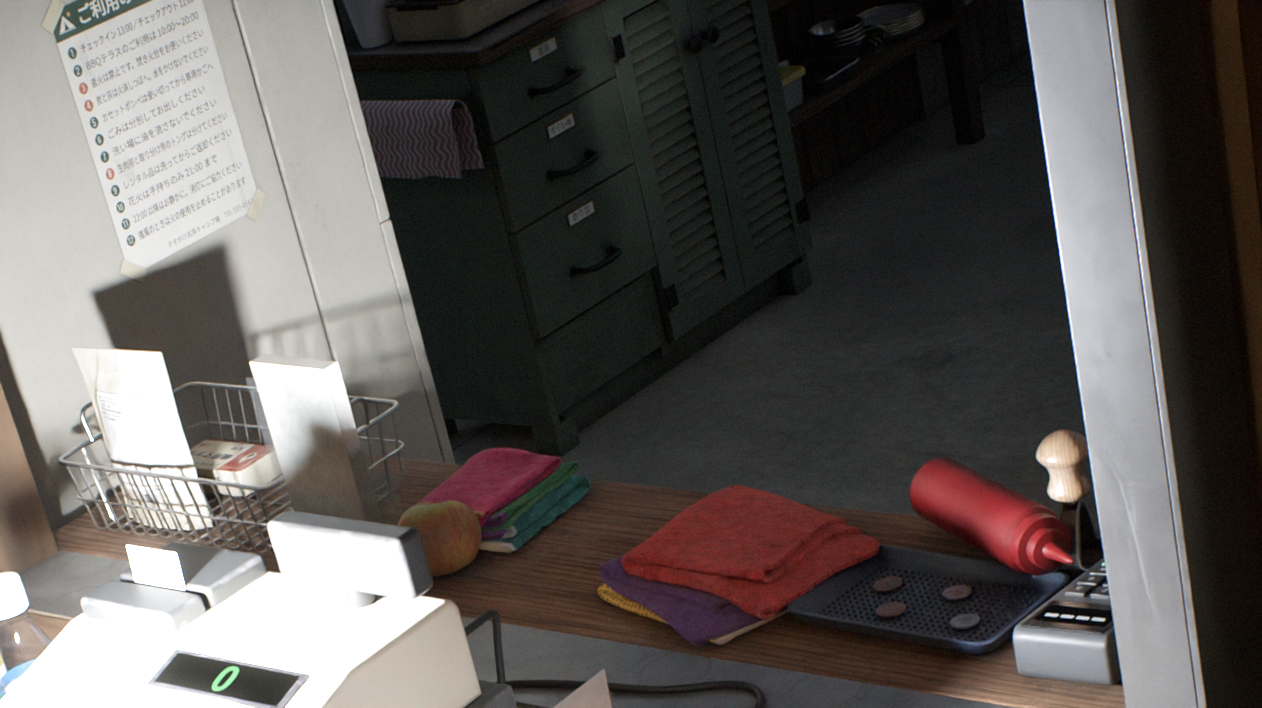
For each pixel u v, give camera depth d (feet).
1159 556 5.035
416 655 6.222
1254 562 5.197
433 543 7.778
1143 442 4.929
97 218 9.394
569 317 16.192
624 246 16.472
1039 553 6.762
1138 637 5.165
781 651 6.949
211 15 9.639
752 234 17.416
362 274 10.388
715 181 17.036
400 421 10.663
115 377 8.594
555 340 16.233
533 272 15.893
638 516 7.946
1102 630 6.316
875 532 7.448
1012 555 6.805
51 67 9.152
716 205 17.080
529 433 16.924
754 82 17.245
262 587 6.622
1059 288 16.908
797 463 15.467
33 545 8.779
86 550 8.801
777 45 19.308
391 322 10.544
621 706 6.895
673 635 7.186
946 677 6.610
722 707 6.756
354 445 7.795
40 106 9.142
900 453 15.235
